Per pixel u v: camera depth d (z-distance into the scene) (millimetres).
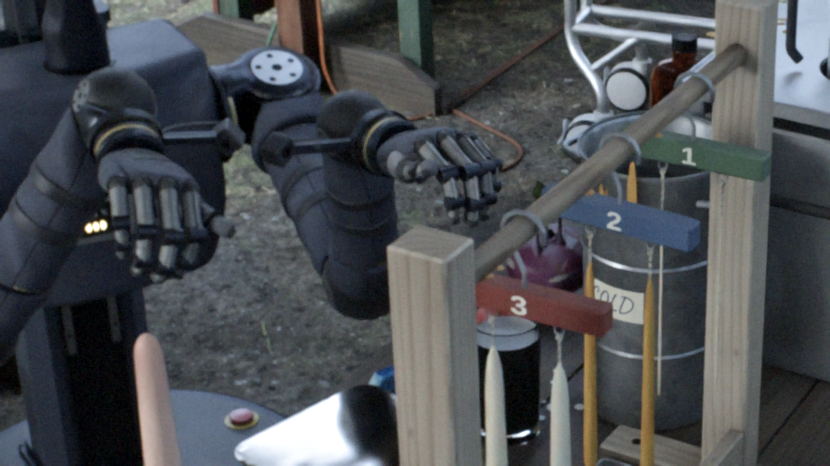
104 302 2499
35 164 1788
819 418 1970
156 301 3520
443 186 1744
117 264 2270
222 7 4436
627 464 1853
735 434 1788
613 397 1927
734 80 1631
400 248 1207
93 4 2177
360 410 1794
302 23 4230
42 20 2296
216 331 3436
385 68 4265
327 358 3370
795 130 1920
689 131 1923
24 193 1797
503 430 1419
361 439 1752
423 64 4273
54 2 2173
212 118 2286
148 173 1640
